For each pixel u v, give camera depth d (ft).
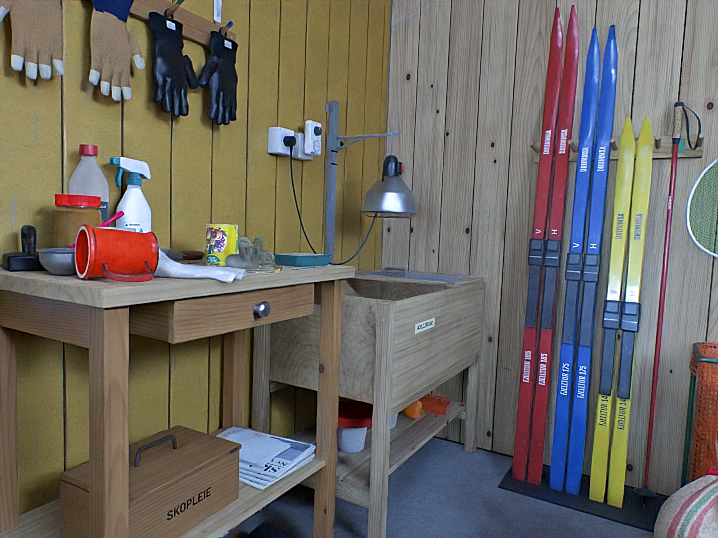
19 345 3.581
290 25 5.841
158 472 3.360
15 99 3.446
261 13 5.421
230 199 5.230
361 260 7.633
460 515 5.716
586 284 6.223
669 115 6.086
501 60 7.054
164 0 4.311
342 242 7.145
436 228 7.660
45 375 3.751
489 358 7.343
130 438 4.413
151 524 3.169
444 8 7.431
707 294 5.979
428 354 5.554
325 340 4.539
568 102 6.547
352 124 7.137
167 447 3.736
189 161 4.744
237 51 5.164
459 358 6.471
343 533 5.296
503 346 7.232
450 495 6.140
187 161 4.724
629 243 6.102
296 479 4.238
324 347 4.549
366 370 4.964
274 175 5.792
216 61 4.688
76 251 2.915
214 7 4.856
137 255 2.895
